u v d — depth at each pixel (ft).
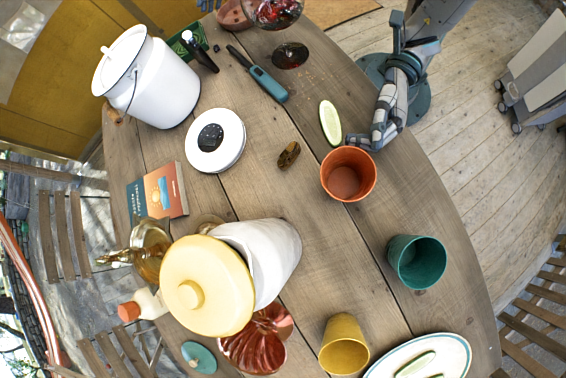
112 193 1.602
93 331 4.497
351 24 4.050
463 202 3.041
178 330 1.260
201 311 0.442
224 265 0.457
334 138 1.204
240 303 0.437
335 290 1.101
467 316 0.867
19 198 6.687
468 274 0.926
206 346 1.196
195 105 1.506
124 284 4.322
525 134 2.781
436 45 0.800
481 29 3.289
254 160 1.324
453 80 3.367
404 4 3.860
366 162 0.928
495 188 2.892
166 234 0.809
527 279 2.306
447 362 0.809
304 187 1.232
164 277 0.481
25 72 1.856
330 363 0.798
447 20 0.605
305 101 1.315
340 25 4.105
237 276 0.457
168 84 1.149
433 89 3.449
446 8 0.554
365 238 1.115
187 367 1.194
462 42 3.398
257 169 1.311
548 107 1.698
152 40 0.976
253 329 1.077
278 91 1.277
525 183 2.681
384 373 0.903
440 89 3.415
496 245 2.717
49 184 6.410
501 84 2.868
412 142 1.134
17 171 2.879
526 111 2.331
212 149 1.300
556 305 1.712
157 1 3.023
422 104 3.320
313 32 1.396
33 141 3.276
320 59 1.343
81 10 1.992
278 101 1.325
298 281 1.154
